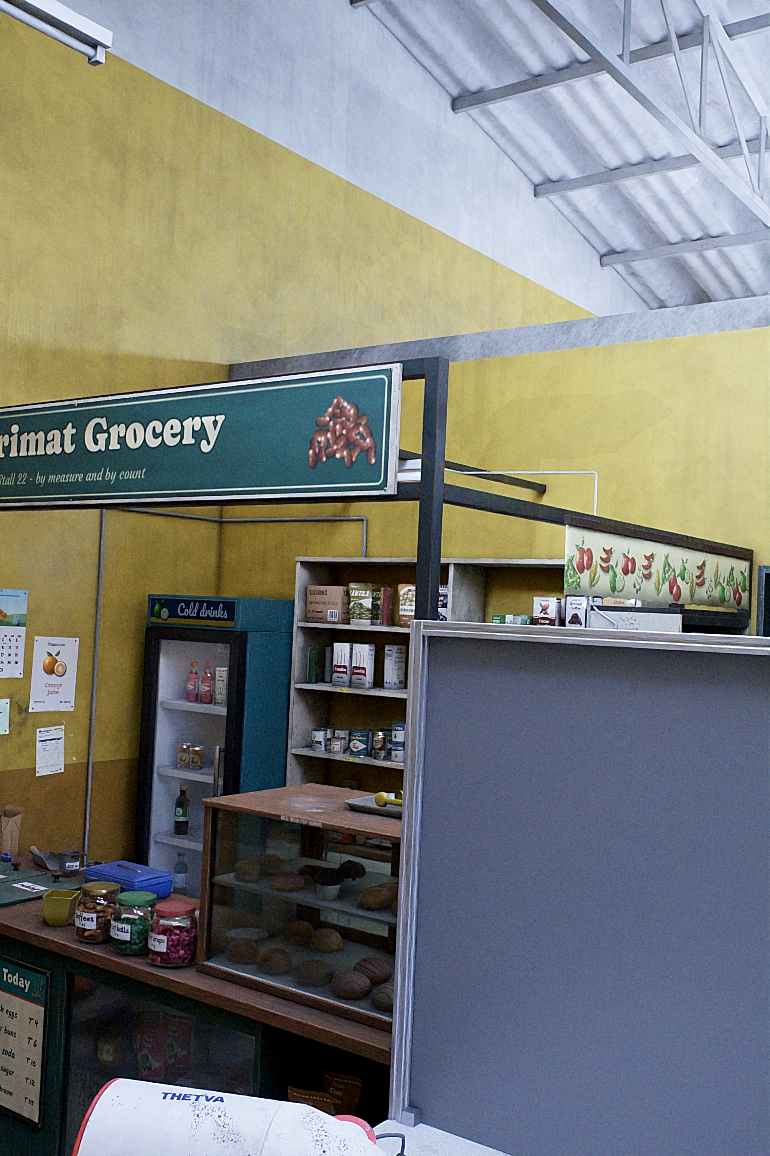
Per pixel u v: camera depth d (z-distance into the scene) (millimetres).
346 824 2718
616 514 4575
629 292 9890
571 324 4742
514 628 2150
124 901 3078
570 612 4422
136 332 5403
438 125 7447
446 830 2248
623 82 5422
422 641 2273
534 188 8497
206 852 2966
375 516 5295
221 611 5010
